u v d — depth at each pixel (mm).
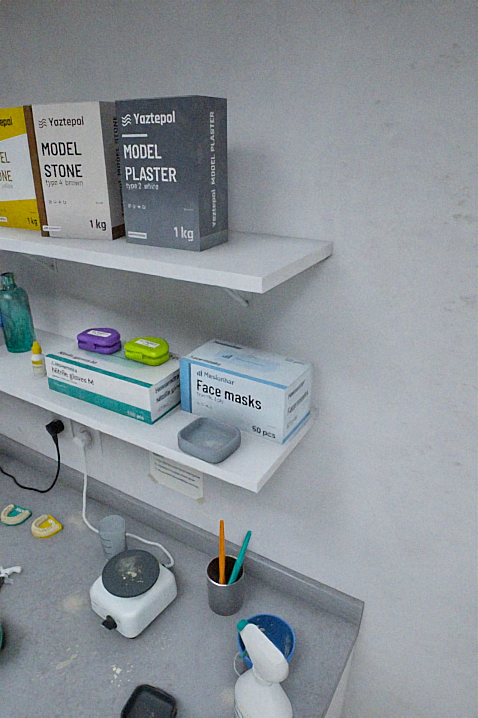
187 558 1089
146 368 793
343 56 589
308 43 604
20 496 1274
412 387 707
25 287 1105
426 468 744
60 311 1070
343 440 806
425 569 817
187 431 718
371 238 658
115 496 1202
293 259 589
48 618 947
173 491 1101
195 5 659
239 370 726
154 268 590
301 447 858
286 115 654
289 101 645
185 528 1099
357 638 969
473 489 716
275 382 690
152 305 917
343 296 711
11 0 821
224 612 948
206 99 566
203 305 853
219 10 645
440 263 623
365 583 901
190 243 627
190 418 779
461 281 618
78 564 1071
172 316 901
